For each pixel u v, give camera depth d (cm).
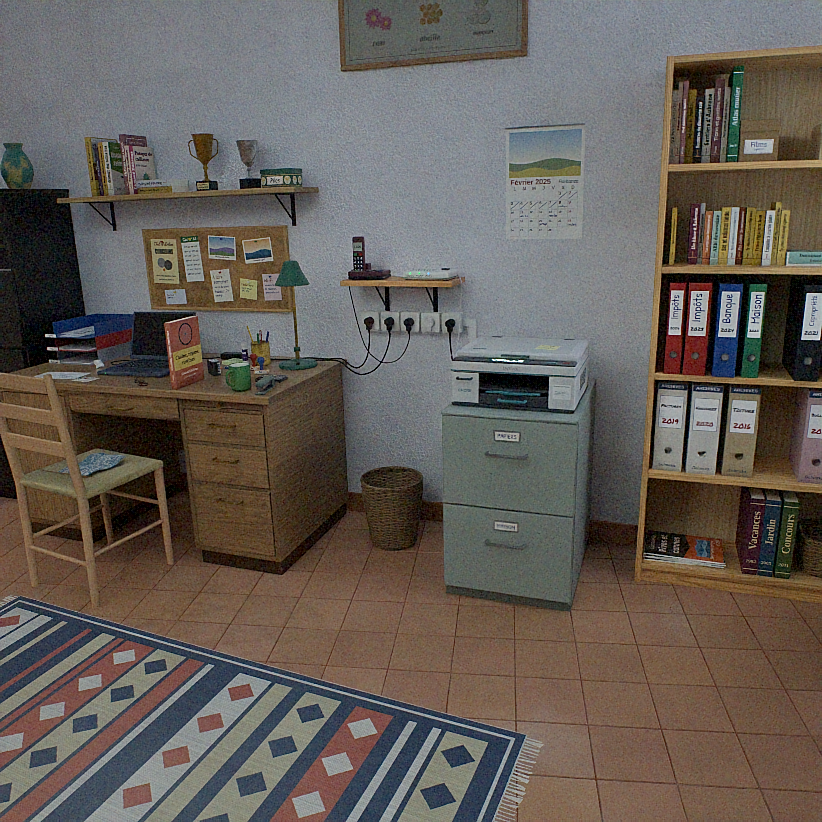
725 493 280.5
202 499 285.1
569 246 277.9
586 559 290.0
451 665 225.7
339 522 331.8
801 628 237.8
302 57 293.5
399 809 170.6
